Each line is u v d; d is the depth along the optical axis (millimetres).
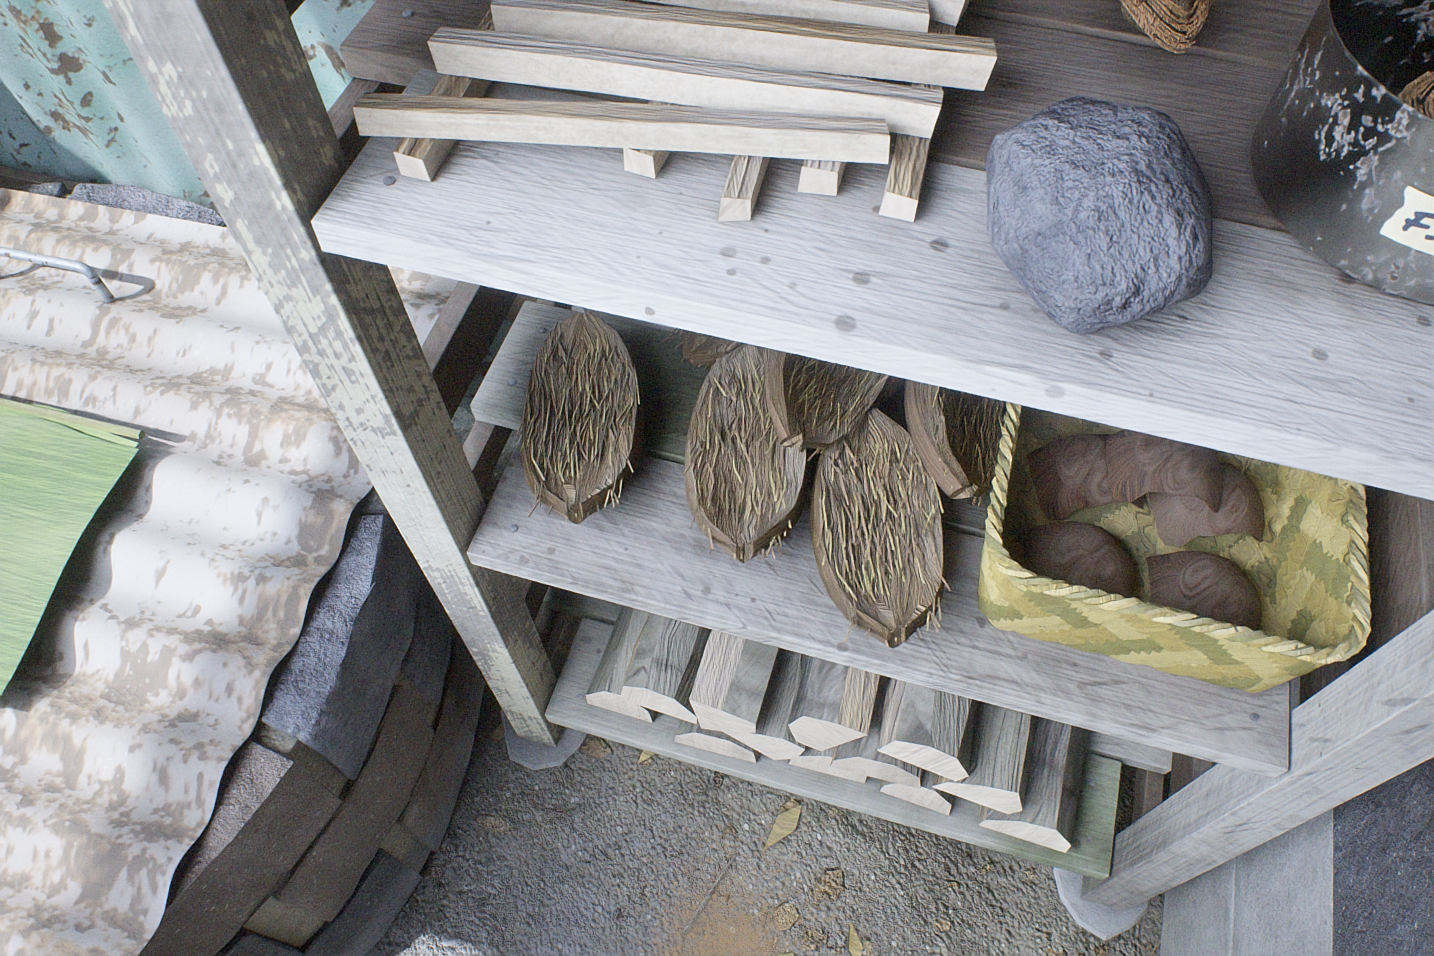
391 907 1129
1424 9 505
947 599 785
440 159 523
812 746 1051
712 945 1140
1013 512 816
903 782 1030
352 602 887
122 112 1125
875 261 486
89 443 928
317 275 541
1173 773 1045
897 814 1090
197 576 883
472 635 978
